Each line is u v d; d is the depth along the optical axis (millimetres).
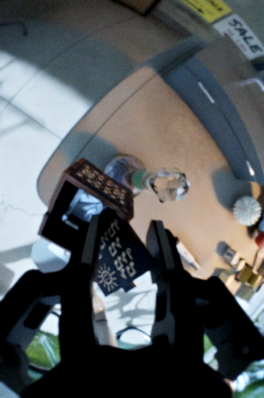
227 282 375
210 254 351
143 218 250
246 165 246
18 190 754
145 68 181
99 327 334
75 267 57
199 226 305
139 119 205
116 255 93
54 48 530
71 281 51
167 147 232
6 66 439
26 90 589
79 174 86
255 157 207
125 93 186
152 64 181
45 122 711
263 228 319
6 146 654
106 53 674
